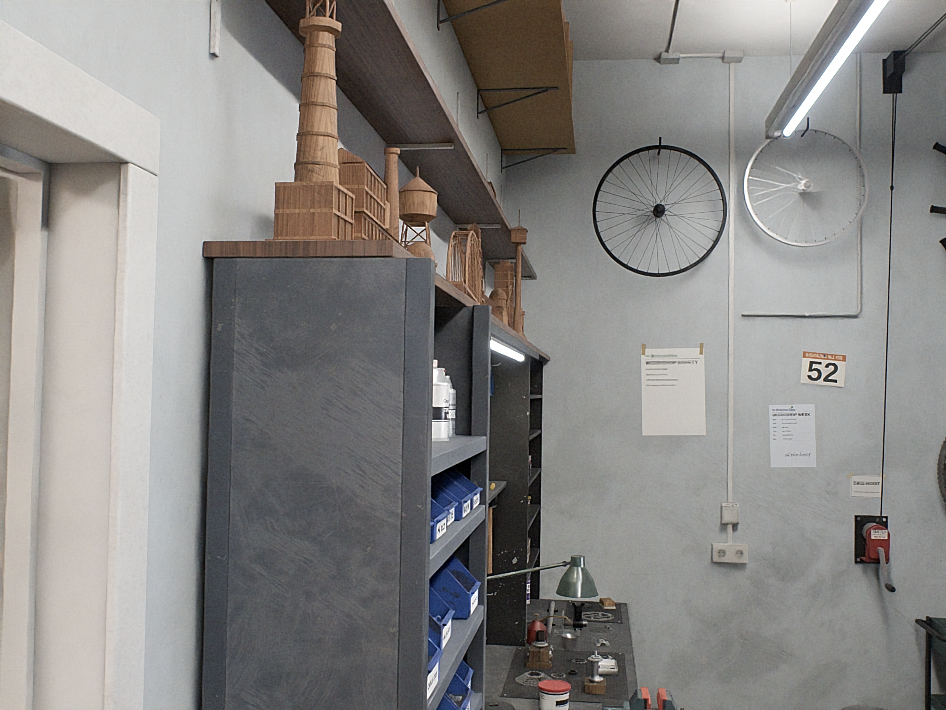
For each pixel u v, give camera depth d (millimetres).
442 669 1254
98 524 915
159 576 1017
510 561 3690
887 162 4407
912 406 4346
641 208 4557
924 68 4402
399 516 1070
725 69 4529
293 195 1127
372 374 1082
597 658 3125
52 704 913
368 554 1074
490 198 2627
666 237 4534
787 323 4439
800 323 4431
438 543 1219
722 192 4412
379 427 1078
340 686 1072
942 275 4352
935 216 4367
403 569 1067
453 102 2992
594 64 4618
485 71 3355
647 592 4476
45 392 928
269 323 1101
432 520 1212
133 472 933
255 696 1085
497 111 3834
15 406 919
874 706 4225
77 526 917
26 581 910
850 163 4430
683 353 4499
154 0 988
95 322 924
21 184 928
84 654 911
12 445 918
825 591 4364
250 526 1094
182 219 1063
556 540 4545
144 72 969
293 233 1124
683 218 4527
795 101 3736
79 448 921
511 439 3710
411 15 2319
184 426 1075
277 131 1372
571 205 4604
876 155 4415
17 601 910
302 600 1082
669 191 4431
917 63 4407
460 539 1349
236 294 1109
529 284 4616
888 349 4371
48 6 798
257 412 1099
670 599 4460
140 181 940
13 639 909
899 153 4401
